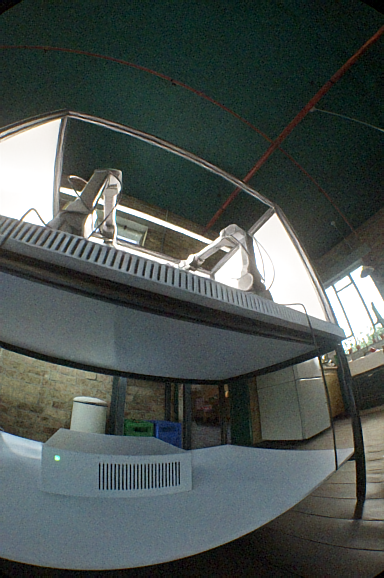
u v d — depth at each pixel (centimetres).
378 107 114.2
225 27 82.7
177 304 34.6
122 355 69.2
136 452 41.0
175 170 257.2
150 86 150.5
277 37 84.1
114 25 71.0
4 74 72.9
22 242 20.2
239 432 189.1
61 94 134.2
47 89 121.1
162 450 45.8
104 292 28.0
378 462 44.8
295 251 101.6
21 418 89.9
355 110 138.9
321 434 144.4
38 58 77.7
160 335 50.8
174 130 204.9
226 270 166.3
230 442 195.8
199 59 122.2
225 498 31.0
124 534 15.2
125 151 225.2
